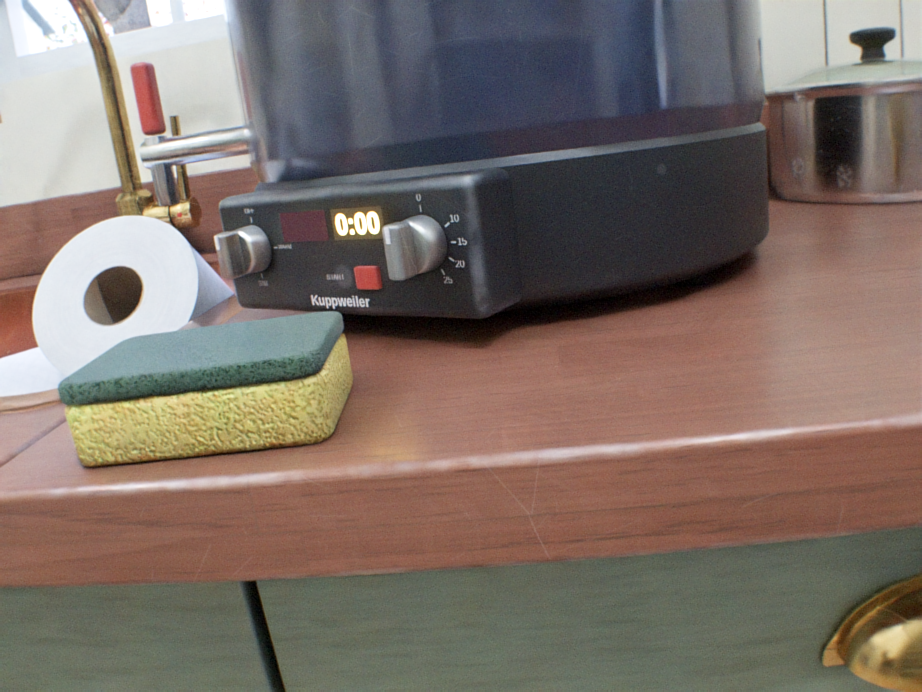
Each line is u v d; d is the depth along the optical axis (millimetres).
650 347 303
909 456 212
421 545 232
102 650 300
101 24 726
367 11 320
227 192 825
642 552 228
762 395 240
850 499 217
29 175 855
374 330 388
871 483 215
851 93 570
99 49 734
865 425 211
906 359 252
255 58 373
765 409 229
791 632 273
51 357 476
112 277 506
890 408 216
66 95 824
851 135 581
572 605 275
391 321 402
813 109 599
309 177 372
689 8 329
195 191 827
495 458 223
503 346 331
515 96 318
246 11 367
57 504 238
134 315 481
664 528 224
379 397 286
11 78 954
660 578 269
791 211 600
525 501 225
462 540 230
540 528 227
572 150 329
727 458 216
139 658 299
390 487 227
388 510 229
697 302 361
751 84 374
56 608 295
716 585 268
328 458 236
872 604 264
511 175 328
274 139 380
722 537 224
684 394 250
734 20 352
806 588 266
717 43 344
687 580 269
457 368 309
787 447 214
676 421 229
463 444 234
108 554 243
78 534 241
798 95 607
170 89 815
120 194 780
